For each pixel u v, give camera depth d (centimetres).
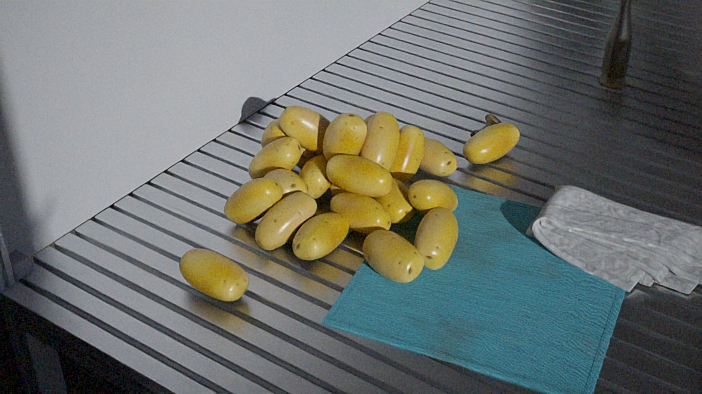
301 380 113.7
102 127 136.5
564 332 120.2
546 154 155.4
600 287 127.4
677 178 149.5
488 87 174.6
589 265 130.2
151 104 143.5
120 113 138.6
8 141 123.1
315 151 145.6
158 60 141.6
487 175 150.2
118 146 140.5
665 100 170.2
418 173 150.6
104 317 122.8
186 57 146.6
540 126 162.8
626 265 128.8
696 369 115.2
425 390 112.3
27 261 128.9
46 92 125.7
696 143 158.2
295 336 119.9
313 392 112.1
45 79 124.9
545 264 131.4
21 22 118.7
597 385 113.0
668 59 183.6
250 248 135.5
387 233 128.5
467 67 180.7
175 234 137.8
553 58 183.8
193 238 136.6
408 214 136.3
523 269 130.5
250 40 158.6
